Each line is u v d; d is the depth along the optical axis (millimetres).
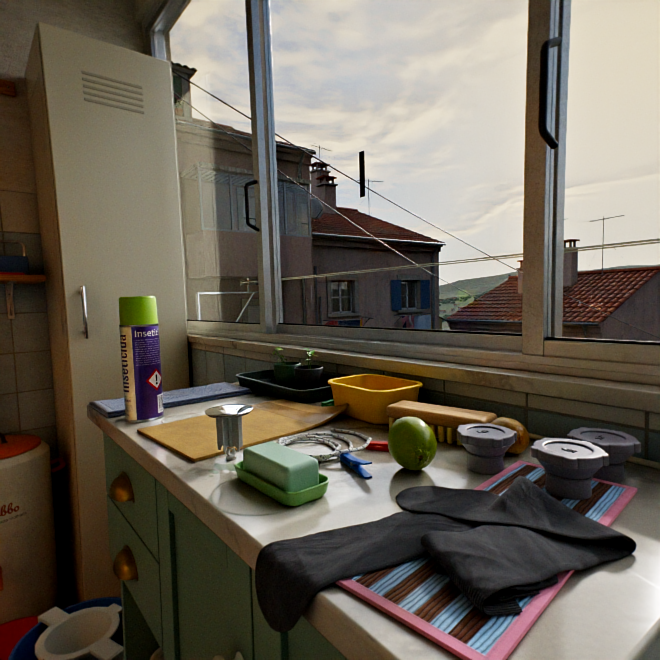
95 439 1554
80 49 1483
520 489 438
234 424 610
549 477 481
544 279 700
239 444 609
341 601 326
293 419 797
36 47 1471
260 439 688
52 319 1722
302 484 486
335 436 698
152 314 836
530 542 368
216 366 1573
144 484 776
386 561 361
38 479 1547
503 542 369
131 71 1574
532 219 706
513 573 326
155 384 841
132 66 1575
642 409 560
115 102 1547
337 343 1095
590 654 276
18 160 1754
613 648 281
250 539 416
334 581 340
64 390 1619
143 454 673
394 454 550
